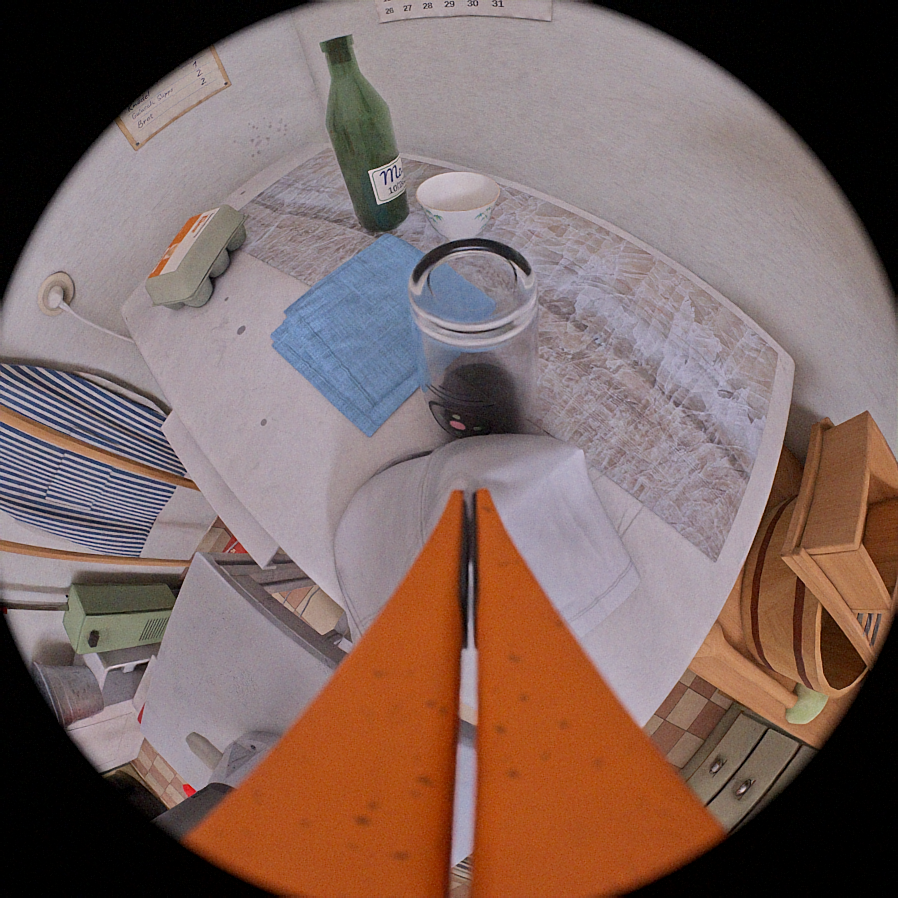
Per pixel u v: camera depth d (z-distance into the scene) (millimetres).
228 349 318
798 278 245
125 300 423
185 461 307
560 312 293
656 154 267
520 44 207
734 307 289
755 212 230
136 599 699
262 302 332
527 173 428
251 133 398
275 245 357
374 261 322
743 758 509
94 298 354
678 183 283
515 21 170
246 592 275
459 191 301
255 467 277
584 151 332
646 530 239
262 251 357
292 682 237
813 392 338
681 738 786
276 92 353
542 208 338
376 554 212
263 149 451
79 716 358
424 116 406
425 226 338
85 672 493
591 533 225
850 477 183
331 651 275
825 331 256
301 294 328
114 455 456
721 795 450
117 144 191
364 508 232
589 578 216
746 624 376
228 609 258
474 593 59
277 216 379
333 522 260
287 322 314
